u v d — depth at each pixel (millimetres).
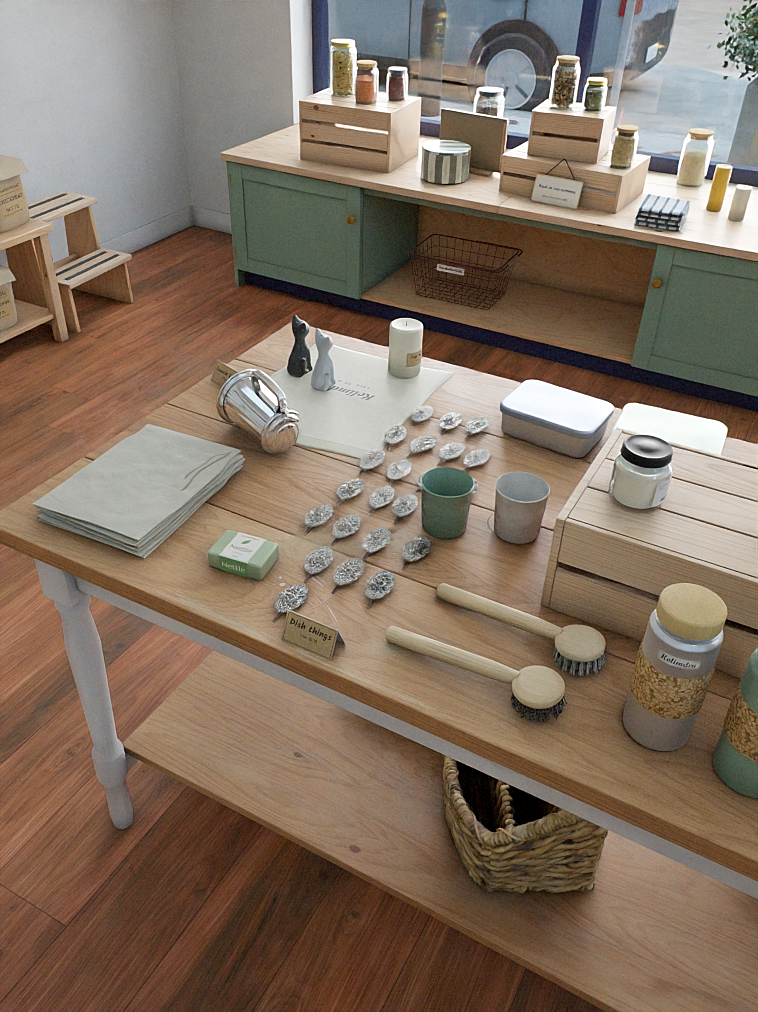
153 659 2181
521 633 1171
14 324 3401
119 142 4090
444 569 1272
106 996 1549
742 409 3245
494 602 1176
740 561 1067
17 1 3441
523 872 1462
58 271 3592
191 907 1677
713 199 3201
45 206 3581
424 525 1335
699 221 3133
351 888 1713
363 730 1766
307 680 1243
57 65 3679
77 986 1561
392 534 1335
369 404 1649
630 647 1155
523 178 3309
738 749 949
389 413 1622
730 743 962
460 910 1473
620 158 3156
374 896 1701
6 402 3165
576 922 1463
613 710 1069
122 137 4097
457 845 1554
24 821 1817
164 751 1716
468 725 1045
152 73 4144
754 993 1383
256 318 3785
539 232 3784
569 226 3149
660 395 3318
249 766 1692
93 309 3815
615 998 1370
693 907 1490
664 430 1484
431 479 1341
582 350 3409
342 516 1369
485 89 3677
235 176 3749
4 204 3187
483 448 1536
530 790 1128
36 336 3592
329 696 1237
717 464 1237
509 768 1033
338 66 3543
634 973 1401
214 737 1745
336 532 1322
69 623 1468
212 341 3598
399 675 1106
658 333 3209
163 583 1235
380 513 1377
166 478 1381
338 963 1600
